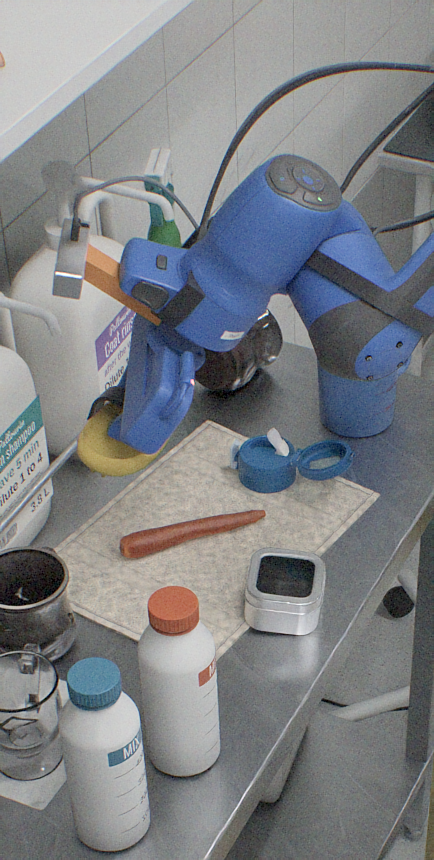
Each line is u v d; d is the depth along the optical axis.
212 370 2.000
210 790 1.580
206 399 2.033
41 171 1.899
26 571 1.699
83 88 1.335
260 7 2.317
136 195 1.736
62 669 1.694
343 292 1.434
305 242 1.404
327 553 1.830
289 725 1.645
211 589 1.778
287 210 1.380
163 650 1.479
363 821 2.418
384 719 2.835
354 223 1.463
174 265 1.460
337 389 1.929
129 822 1.501
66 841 1.533
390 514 1.880
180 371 1.466
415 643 2.334
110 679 1.401
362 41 2.722
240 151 2.398
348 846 2.384
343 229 1.457
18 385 1.705
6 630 1.655
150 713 1.540
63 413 1.887
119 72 2.000
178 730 1.540
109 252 1.840
